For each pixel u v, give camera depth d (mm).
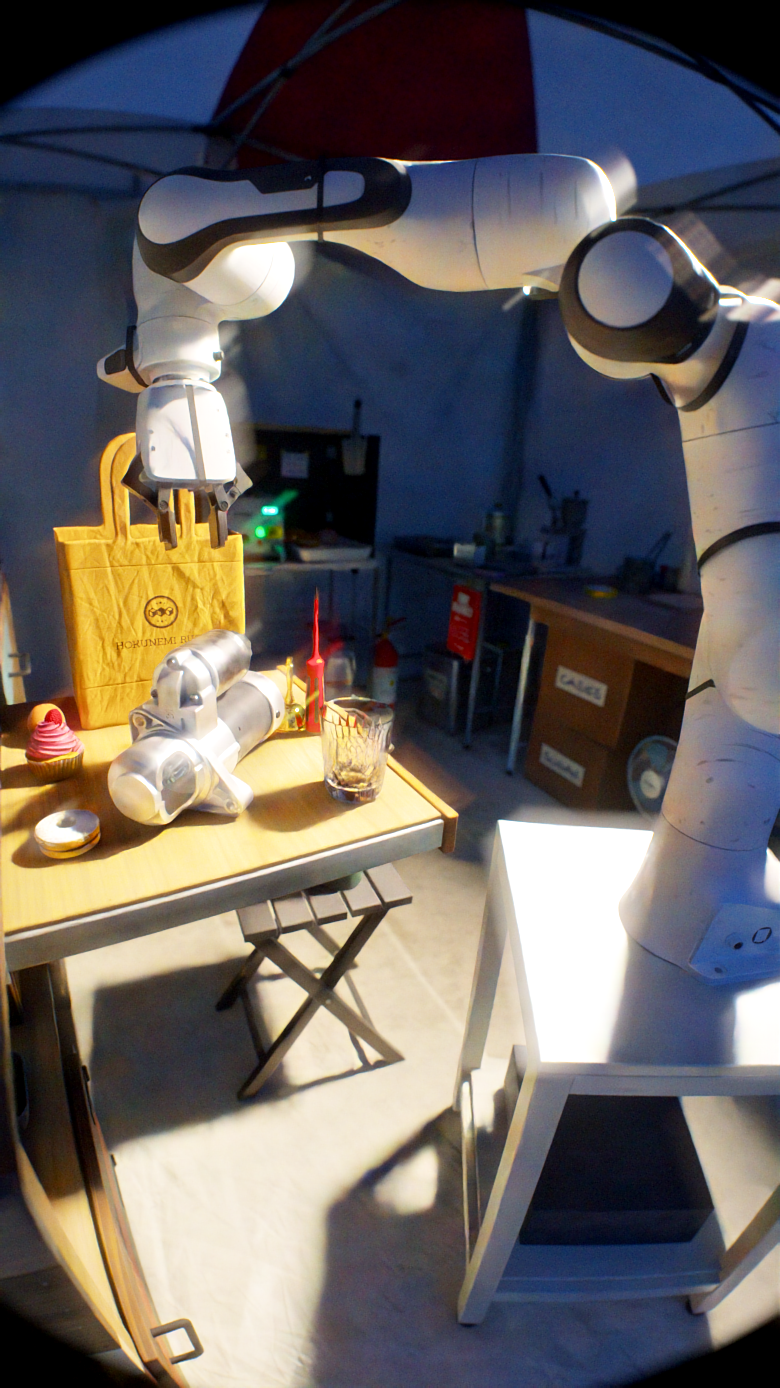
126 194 1939
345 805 689
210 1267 820
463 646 2273
